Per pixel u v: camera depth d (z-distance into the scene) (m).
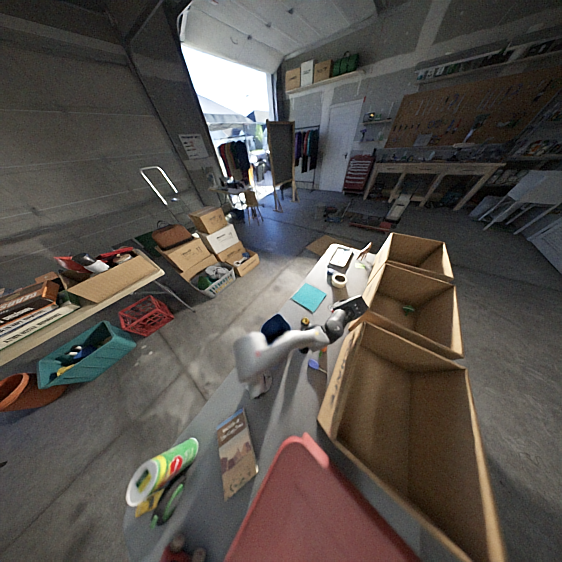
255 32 2.468
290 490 0.276
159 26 2.045
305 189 5.423
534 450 0.829
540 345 1.207
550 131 2.368
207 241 1.803
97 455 0.929
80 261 0.828
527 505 0.713
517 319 1.376
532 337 1.255
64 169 1.887
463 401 0.343
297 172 5.298
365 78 3.077
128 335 1.486
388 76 2.901
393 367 0.571
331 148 4.242
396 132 3.305
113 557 0.689
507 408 0.957
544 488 0.742
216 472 0.420
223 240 1.923
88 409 1.102
